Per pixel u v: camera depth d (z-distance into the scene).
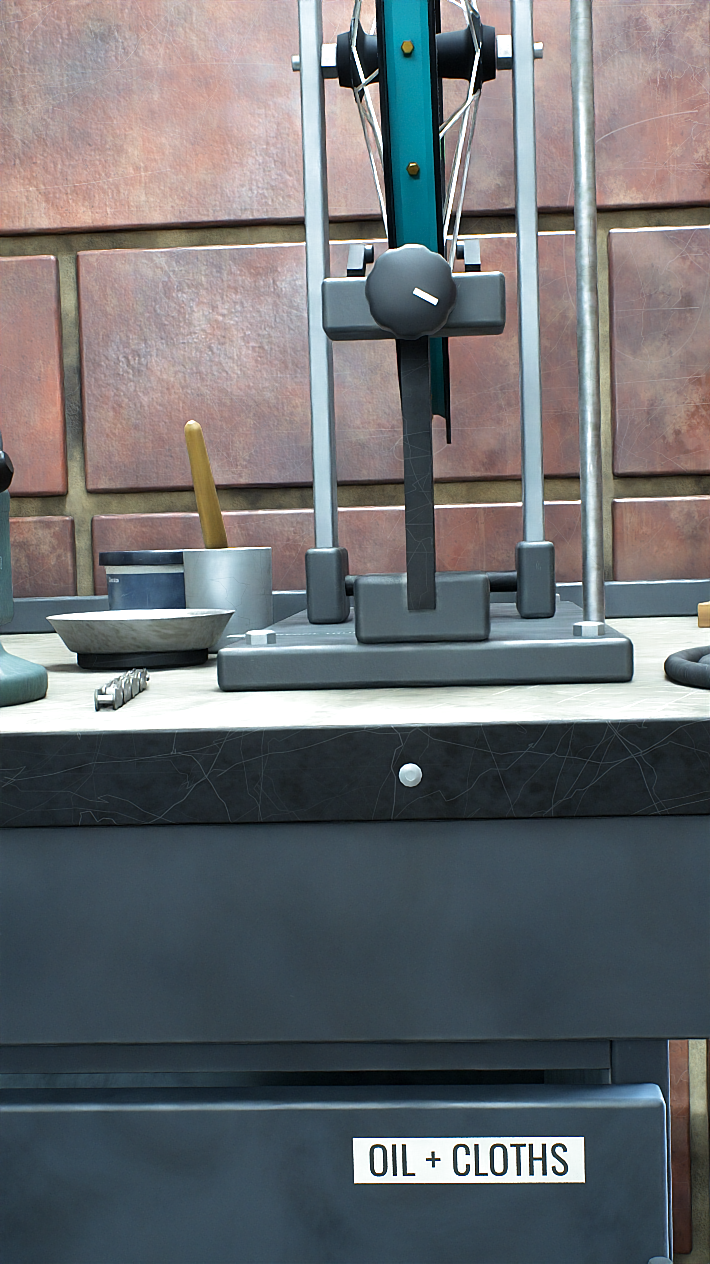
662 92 1.210
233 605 0.957
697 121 1.210
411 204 0.734
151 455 1.251
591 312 0.727
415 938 0.591
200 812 0.585
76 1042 0.601
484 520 1.237
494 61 0.873
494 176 1.222
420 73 0.705
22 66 1.239
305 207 0.880
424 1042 0.615
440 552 1.241
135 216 1.240
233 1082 1.257
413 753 0.578
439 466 1.238
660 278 1.216
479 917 0.589
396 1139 0.596
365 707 0.633
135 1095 0.611
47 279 1.248
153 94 1.234
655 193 1.215
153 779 0.585
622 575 1.232
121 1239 0.605
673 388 1.221
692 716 0.576
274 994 0.595
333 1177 0.599
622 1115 0.590
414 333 0.664
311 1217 0.600
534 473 0.881
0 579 0.758
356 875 0.591
